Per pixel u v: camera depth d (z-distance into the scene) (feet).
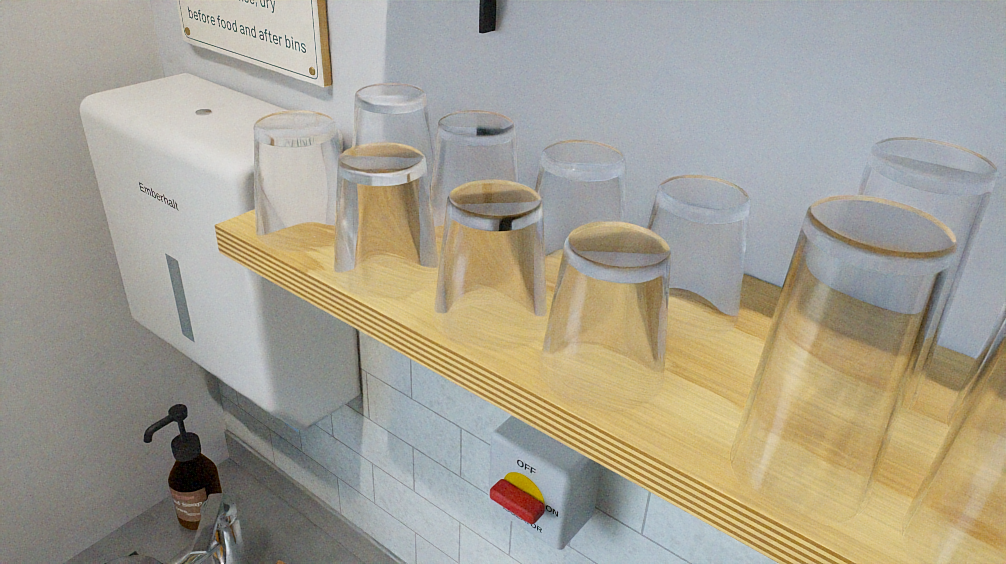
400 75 2.278
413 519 3.212
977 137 1.412
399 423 2.987
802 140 1.614
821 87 1.549
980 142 1.412
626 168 1.913
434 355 1.550
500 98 2.075
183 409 3.476
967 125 1.415
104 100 2.652
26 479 3.255
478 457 2.746
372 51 2.312
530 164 2.100
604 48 1.820
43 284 3.021
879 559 1.118
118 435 3.548
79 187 3.001
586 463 2.231
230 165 2.254
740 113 1.675
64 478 3.400
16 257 2.902
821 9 1.492
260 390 2.656
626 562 2.464
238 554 3.417
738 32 1.609
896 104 1.475
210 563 3.585
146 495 3.803
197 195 2.393
